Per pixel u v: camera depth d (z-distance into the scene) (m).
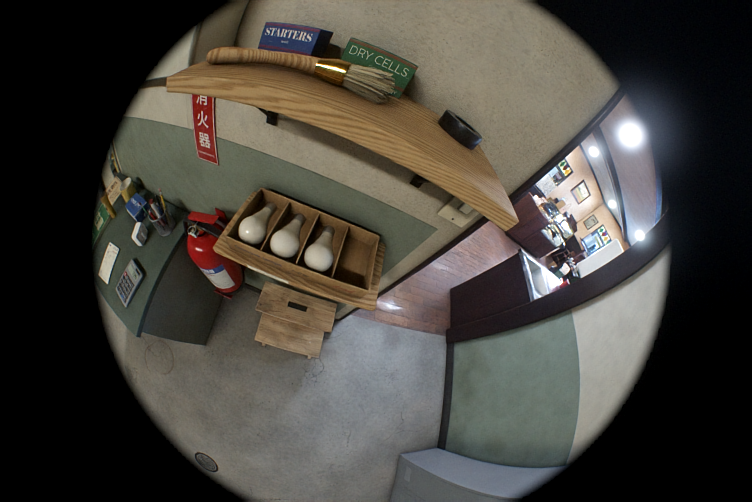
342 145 0.290
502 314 1.160
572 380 0.514
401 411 1.084
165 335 0.385
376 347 1.283
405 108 0.164
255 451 0.540
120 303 0.197
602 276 0.578
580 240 3.937
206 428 0.462
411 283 1.717
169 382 0.479
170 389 0.456
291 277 0.343
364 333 1.301
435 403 1.209
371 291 0.407
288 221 0.392
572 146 0.188
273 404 0.789
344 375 1.084
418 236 0.450
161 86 0.120
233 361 0.810
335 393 0.994
